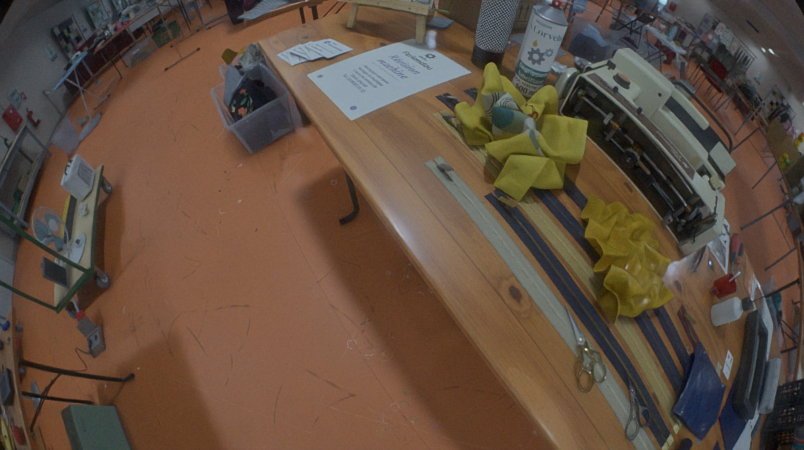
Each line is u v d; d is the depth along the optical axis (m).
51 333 0.748
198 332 0.960
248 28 2.336
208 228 1.186
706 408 0.197
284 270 1.108
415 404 0.892
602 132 0.462
